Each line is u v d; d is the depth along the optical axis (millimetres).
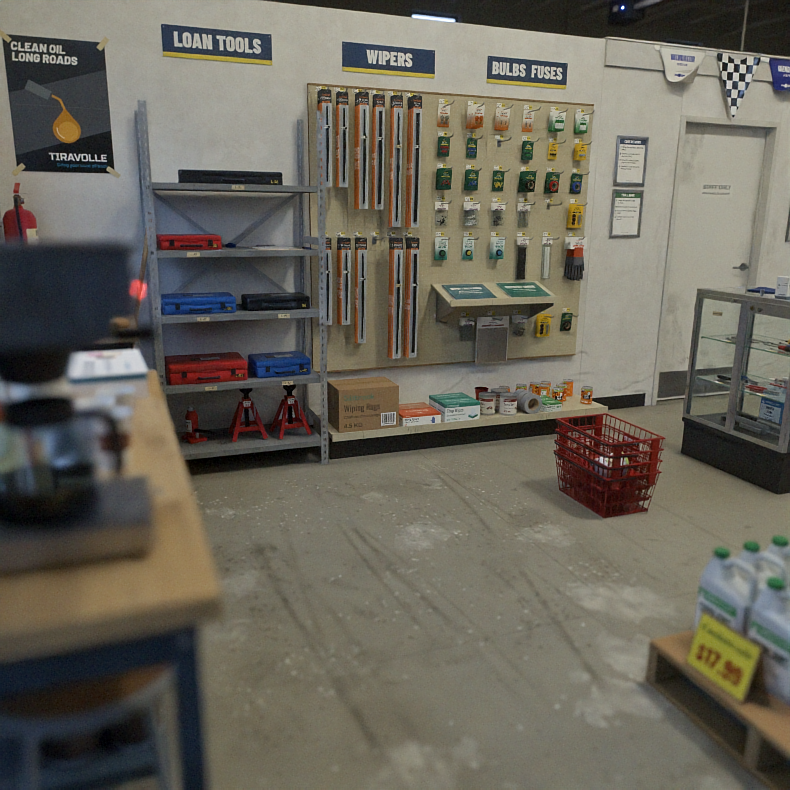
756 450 3825
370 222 4272
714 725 2017
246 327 4182
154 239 3477
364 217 4252
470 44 4261
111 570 1058
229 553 3015
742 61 4952
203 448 3882
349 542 3129
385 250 4347
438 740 1970
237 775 1840
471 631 2481
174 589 1008
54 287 962
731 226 5365
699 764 1897
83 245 992
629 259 5028
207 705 2096
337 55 4005
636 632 2488
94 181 3722
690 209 5195
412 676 2238
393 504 3536
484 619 2555
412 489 3728
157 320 3571
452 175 4387
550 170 4616
